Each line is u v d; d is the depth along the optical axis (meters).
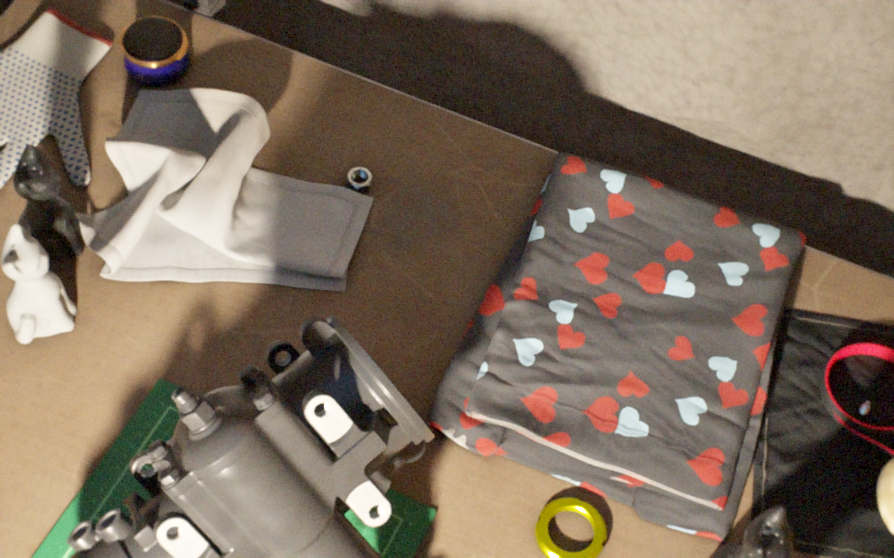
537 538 1.031
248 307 1.127
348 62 1.416
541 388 1.096
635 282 1.158
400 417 0.923
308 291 1.139
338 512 0.923
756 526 0.942
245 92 1.246
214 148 1.206
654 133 1.321
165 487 0.865
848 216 1.300
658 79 1.235
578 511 1.047
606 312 1.139
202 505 0.874
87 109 1.224
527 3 1.239
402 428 0.934
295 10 1.397
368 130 1.232
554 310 1.134
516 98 1.360
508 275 1.143
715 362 1.117
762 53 1.158
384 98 1.253
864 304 1.167
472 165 1.219
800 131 1.213
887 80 1.144
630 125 1.327
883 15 1.093
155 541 0.914
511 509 1.048
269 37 1.443
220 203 1.138
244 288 1.137
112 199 1.175
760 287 1.152
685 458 1.070
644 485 1.059
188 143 1.205
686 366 1.114
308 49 1.432
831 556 1.044
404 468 1.060
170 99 1.223
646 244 1.179
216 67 1.259
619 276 1.159
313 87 1.254
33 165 1.058
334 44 1.406
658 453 1.071
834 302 1.166
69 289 1.126
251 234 1.160
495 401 1.084
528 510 1.048
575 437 1.077
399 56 1.383
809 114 1.194
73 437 1.057
